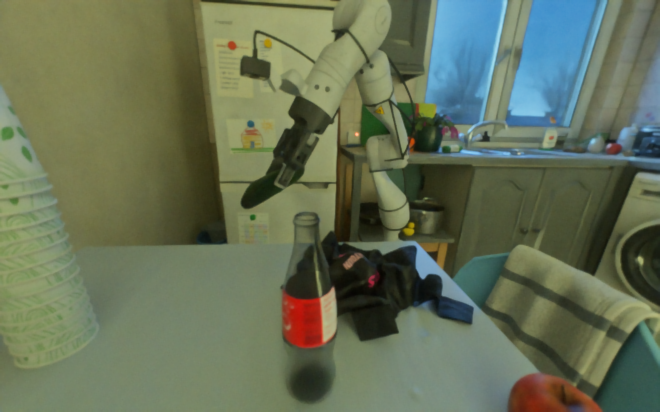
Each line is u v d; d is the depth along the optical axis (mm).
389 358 332
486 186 1342
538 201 1398
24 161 269
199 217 1545
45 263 289
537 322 408
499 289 480
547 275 405
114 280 480
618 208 1408
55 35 661
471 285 559
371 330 354
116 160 871
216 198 1839
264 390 288
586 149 1974
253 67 379
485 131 1887
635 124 1701
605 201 1436
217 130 1108
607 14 1757
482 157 1275
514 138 1998
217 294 448
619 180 1401
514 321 453
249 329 373
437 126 1510
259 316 399
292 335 244
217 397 279
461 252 1459
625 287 1358
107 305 414
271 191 426
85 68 751
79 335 329
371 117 1729
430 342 357
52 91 652
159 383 292
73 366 310
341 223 1998
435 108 1769
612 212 1435
